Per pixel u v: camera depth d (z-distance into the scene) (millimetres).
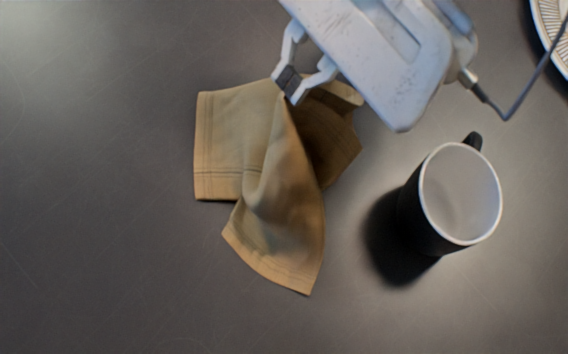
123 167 527
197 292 502
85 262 495
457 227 547
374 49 373
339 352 506
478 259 555
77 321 479
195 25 585
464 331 530
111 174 523
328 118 463
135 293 494
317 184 469
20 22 555
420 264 544
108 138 533
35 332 471
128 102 547
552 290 557
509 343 534
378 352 511
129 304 490
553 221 581
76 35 561
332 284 524
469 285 545
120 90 550
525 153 601
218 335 494
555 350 539
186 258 510
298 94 406
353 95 534
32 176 511
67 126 530
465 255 554
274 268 517
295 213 471
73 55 553
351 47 379
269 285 514
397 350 515
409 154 579
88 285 489
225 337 494
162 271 503
